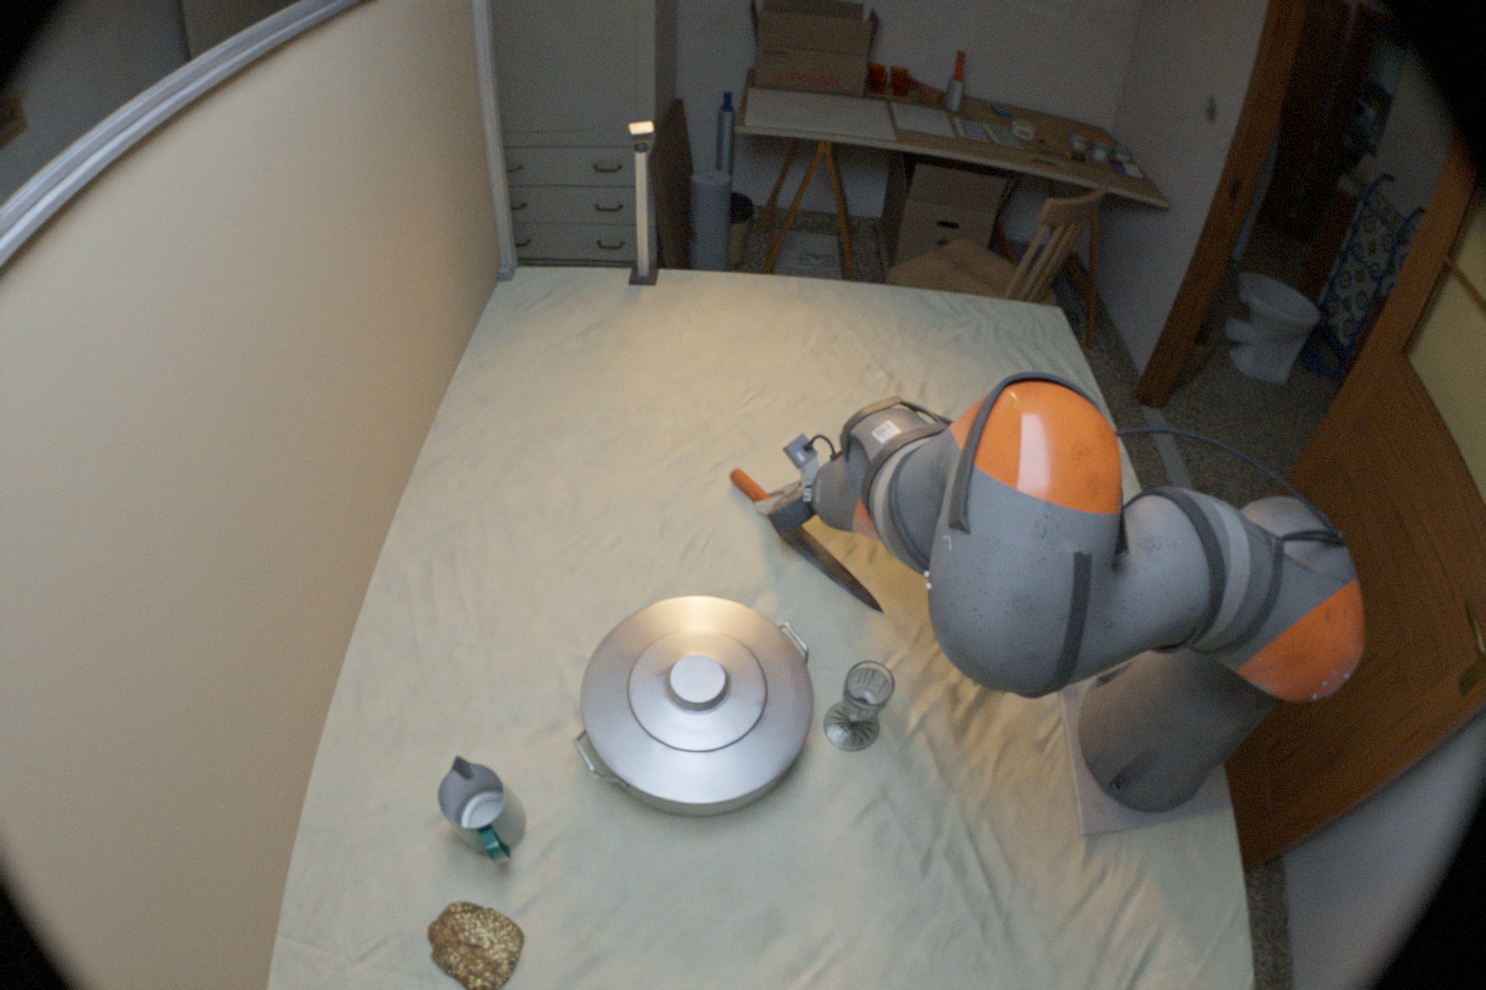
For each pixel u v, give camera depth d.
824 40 2.344
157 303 0.518
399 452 1.143
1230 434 2.521
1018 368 1.451
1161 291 2.412
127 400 0.492
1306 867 1.213
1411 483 1.010
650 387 1.359
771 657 0.907
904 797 0.867
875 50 2.665
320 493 0.886
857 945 0.737
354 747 0.869
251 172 0.631
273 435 0.760
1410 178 2.179
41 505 0.384
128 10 1.280
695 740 0.820
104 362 0.454
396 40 0.891
